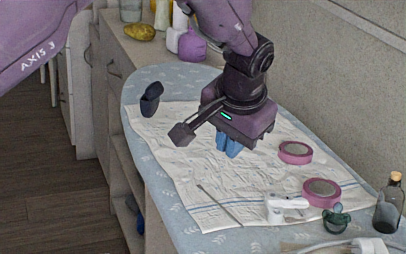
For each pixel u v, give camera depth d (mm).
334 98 1423
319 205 1005
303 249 901
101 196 2640
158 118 1283
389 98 1225
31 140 3061
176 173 1082
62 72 2899
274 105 788
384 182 1273
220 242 917
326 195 1010
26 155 2926
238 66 724
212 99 792
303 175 1100
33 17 402
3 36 395
